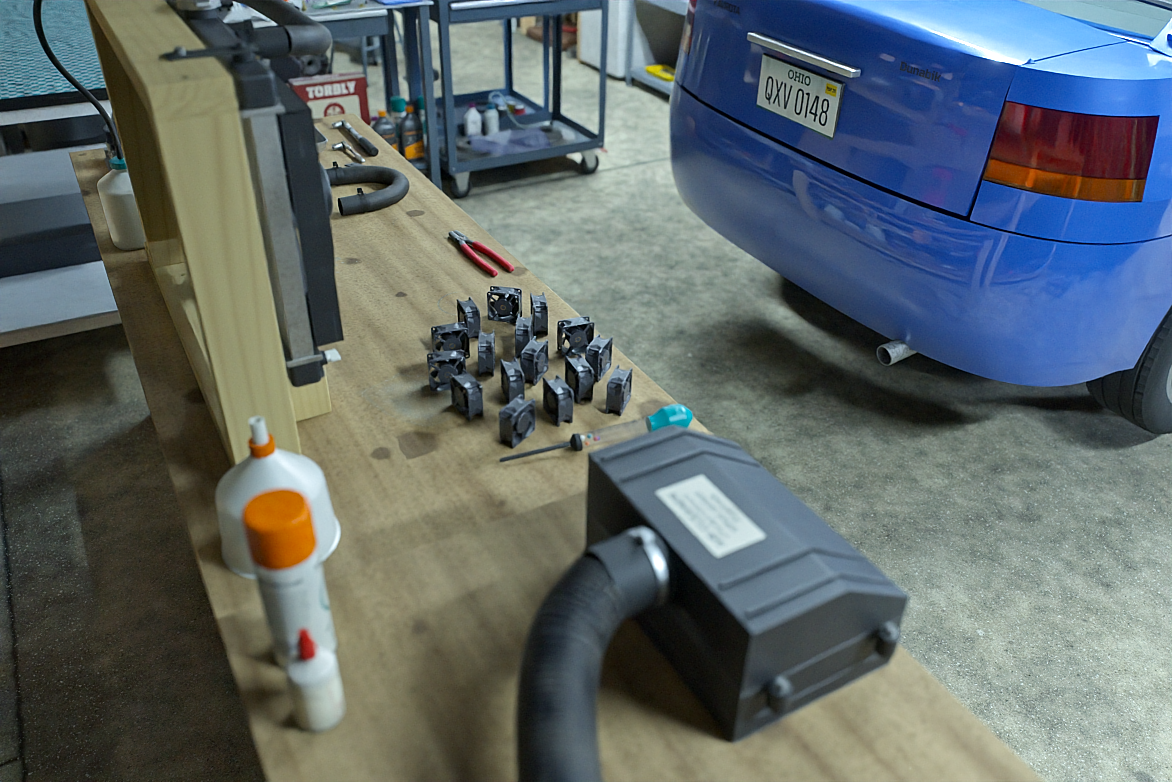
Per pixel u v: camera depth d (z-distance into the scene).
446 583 1.105
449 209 2.162
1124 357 2.295
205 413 1.480
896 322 2.364
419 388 1.551
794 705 0.955
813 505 2.553
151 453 2.680
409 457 1.398
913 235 2.212
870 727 0.952
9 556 2.328
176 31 1.208
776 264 2.702
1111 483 2.659
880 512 2.535
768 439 2.797
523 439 1.439
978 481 2.654
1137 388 2.431
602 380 1.582
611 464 1.040
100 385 2.959
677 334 3.297
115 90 1.622
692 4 5.024
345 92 4.039
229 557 1.195
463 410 1.499
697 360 3.157
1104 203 1.982
